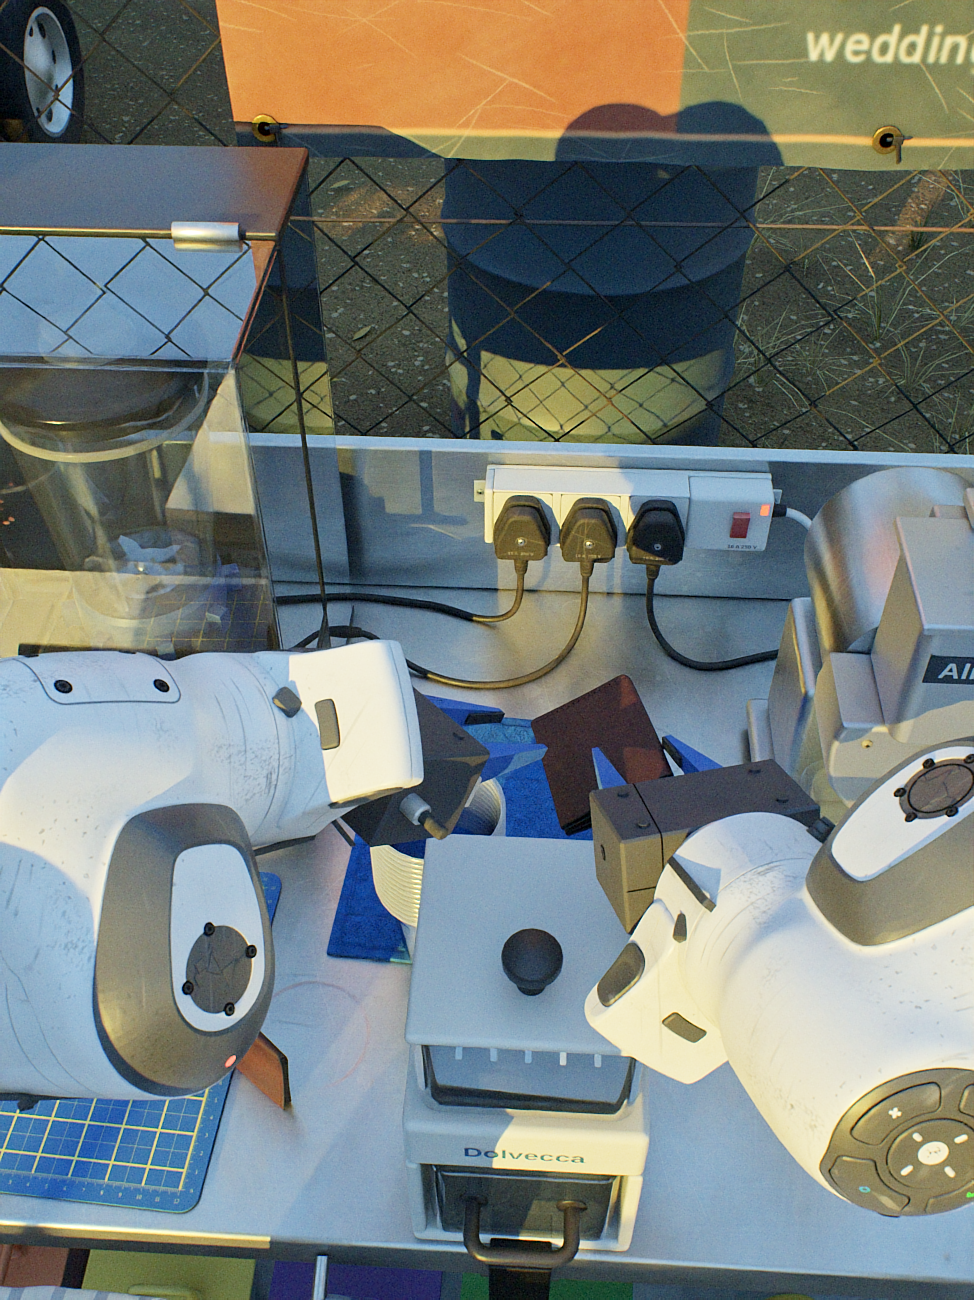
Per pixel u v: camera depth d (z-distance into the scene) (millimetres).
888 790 498
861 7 929
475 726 1148
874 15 933
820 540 963
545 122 995
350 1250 844
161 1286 1316
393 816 609
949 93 967
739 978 499
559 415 2430
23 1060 500
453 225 2354
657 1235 840
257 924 506
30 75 3668
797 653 999
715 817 620
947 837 458
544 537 1142
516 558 1157
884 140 996
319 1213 852
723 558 1232
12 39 3487
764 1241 837
